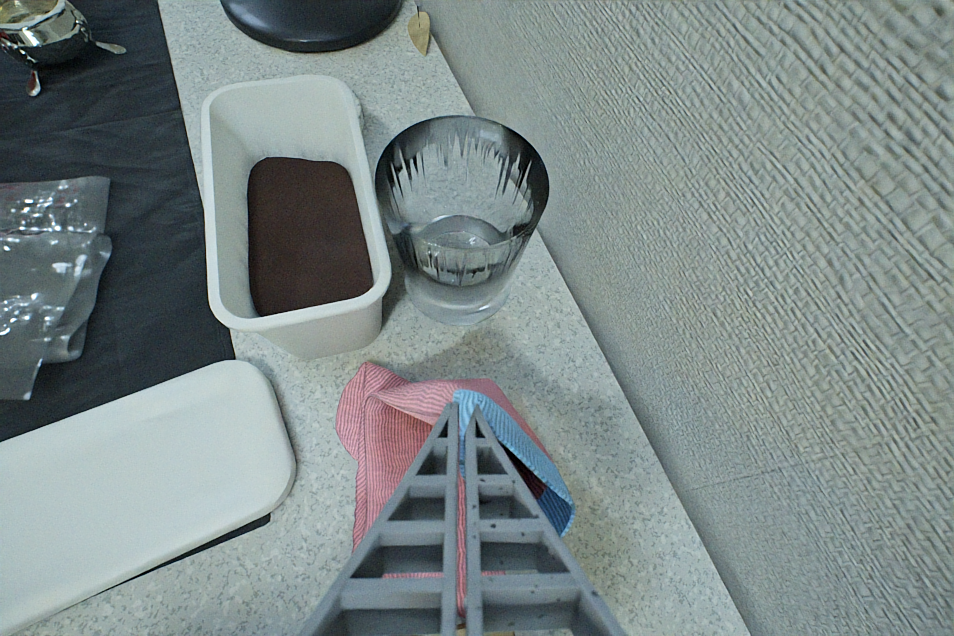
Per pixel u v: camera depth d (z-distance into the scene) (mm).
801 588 223
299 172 323
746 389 215
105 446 259
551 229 358
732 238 194
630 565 271
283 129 314
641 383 305
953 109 116
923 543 159
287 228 294
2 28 334
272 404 276
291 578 252
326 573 254
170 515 249
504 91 356
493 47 349
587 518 279
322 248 297
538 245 356
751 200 179
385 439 276
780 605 242
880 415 159
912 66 121
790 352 185
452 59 439
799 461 199
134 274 314
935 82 118
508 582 102
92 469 254
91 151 352
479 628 93
